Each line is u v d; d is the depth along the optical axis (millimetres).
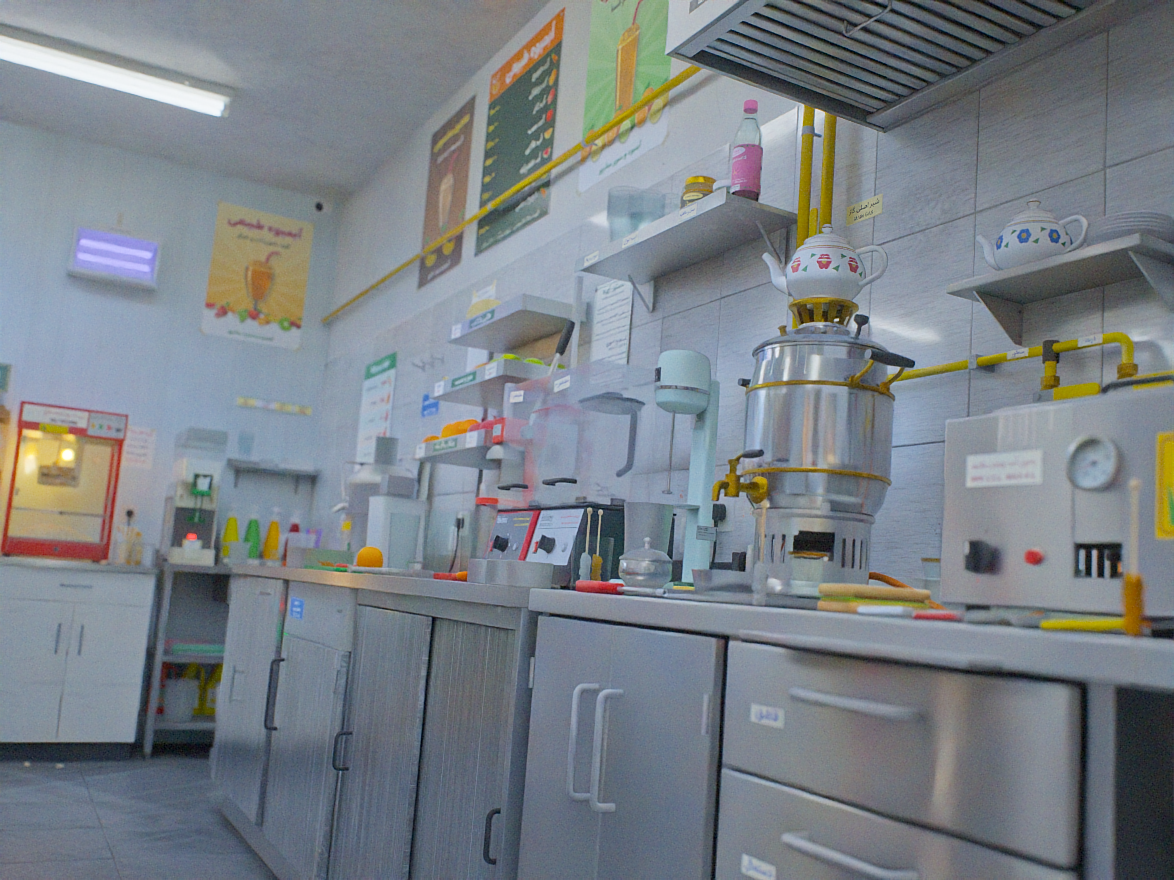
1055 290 1681
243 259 5627
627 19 3170
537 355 3416
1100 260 1528
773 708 1256
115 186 5353
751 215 2293
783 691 1245
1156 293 1563
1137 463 1045
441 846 2107
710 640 1382
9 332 5080
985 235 1860
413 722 2267
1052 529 1119
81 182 5279
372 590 2613
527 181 3552
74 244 5142
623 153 3085
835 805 1148
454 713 2134
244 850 3417
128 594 4767
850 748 1139
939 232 1957
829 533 1859
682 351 2247
